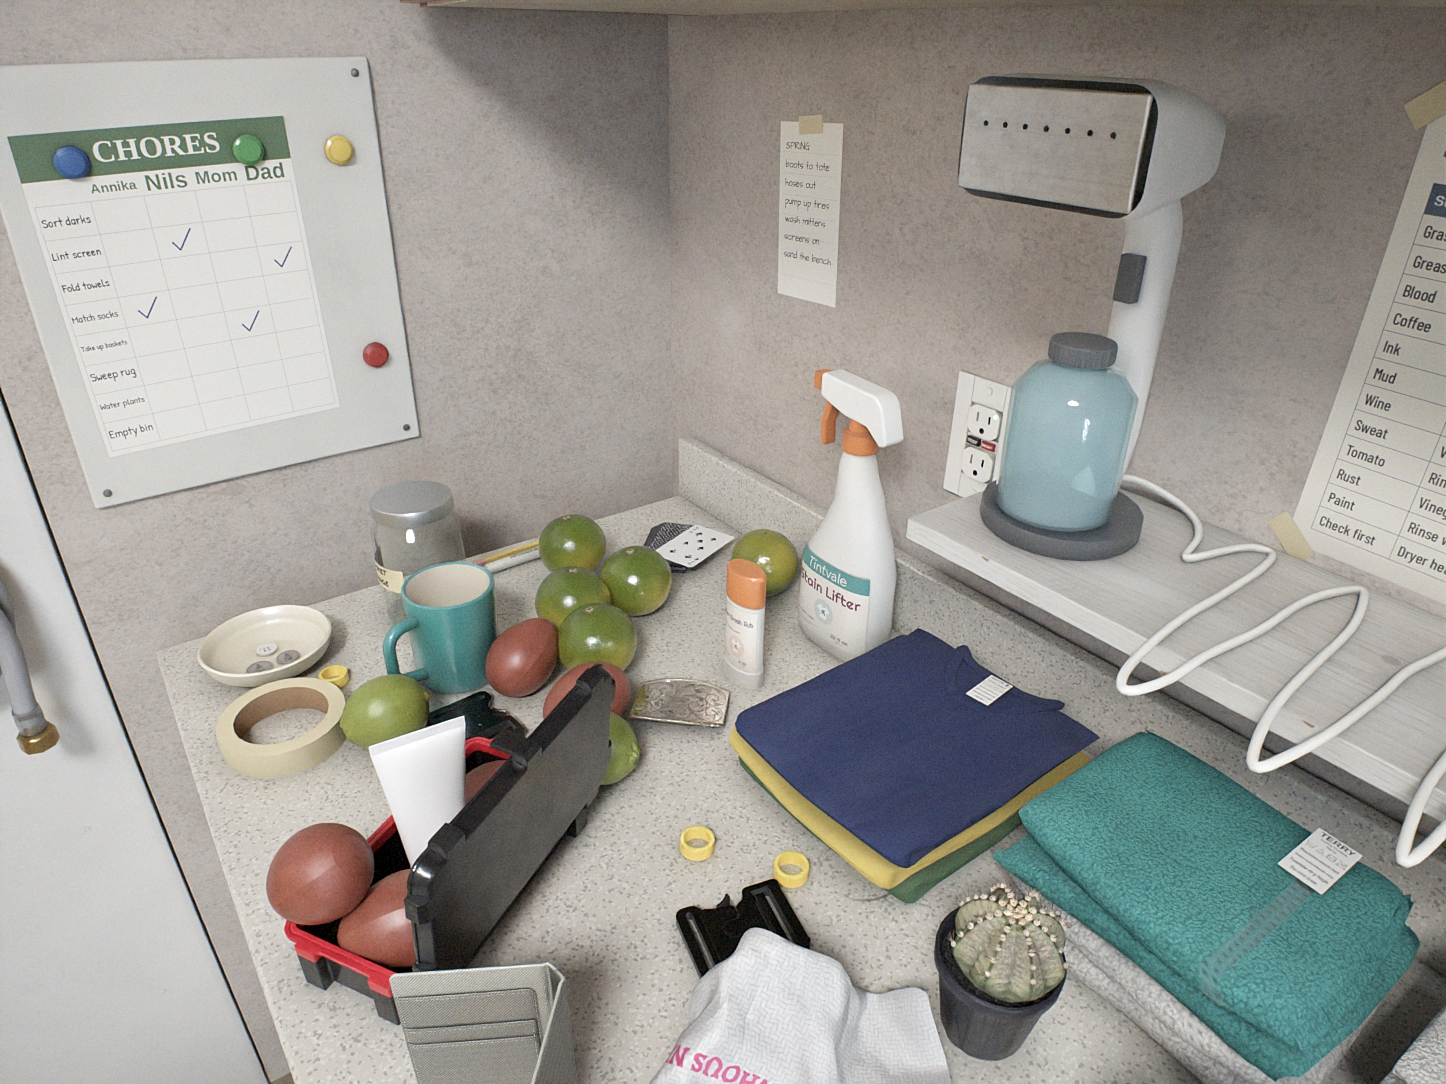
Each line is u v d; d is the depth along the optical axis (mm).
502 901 561
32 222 721
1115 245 652
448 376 1005
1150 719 710
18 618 871
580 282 1056
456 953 520
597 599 877
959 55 711
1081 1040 539
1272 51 534
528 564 1039
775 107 895
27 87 685
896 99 774
